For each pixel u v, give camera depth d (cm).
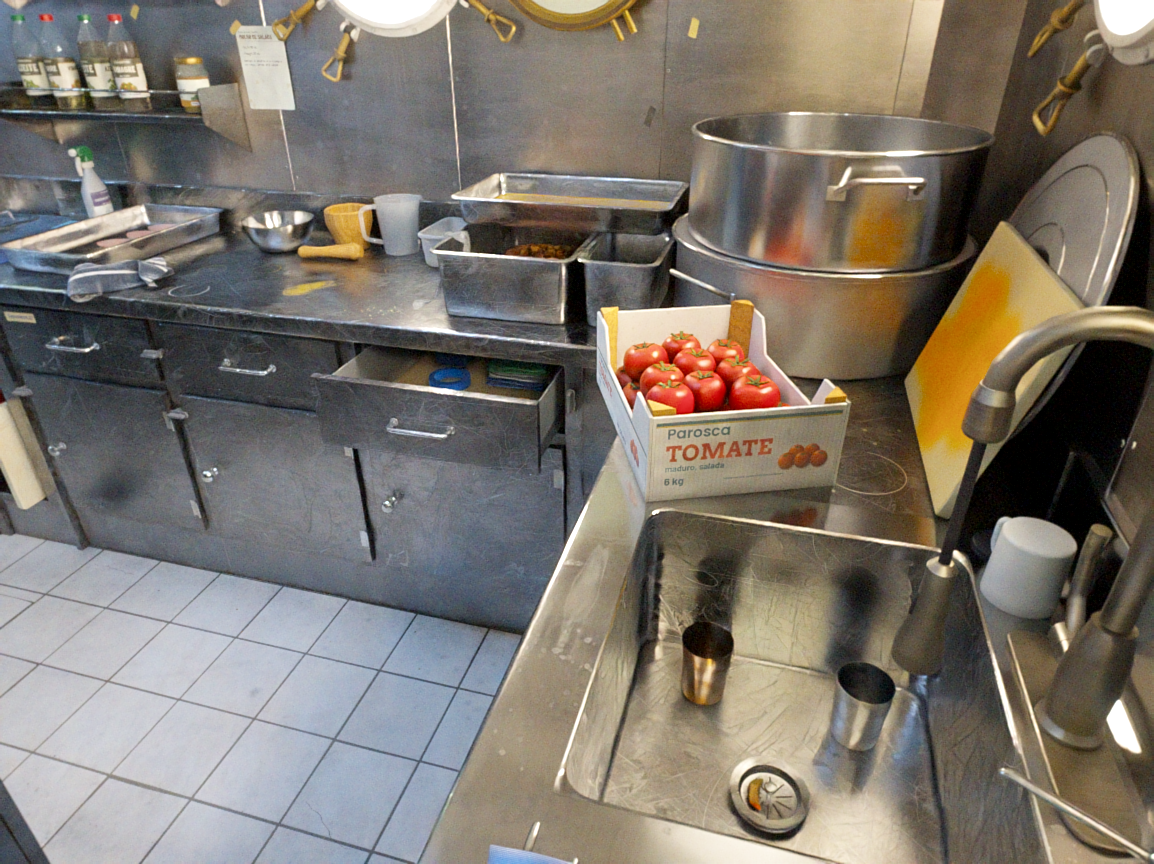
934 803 91.8
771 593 105.6
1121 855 60.9
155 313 180.4
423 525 193.6
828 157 120.3
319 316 169.2
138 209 238.6
